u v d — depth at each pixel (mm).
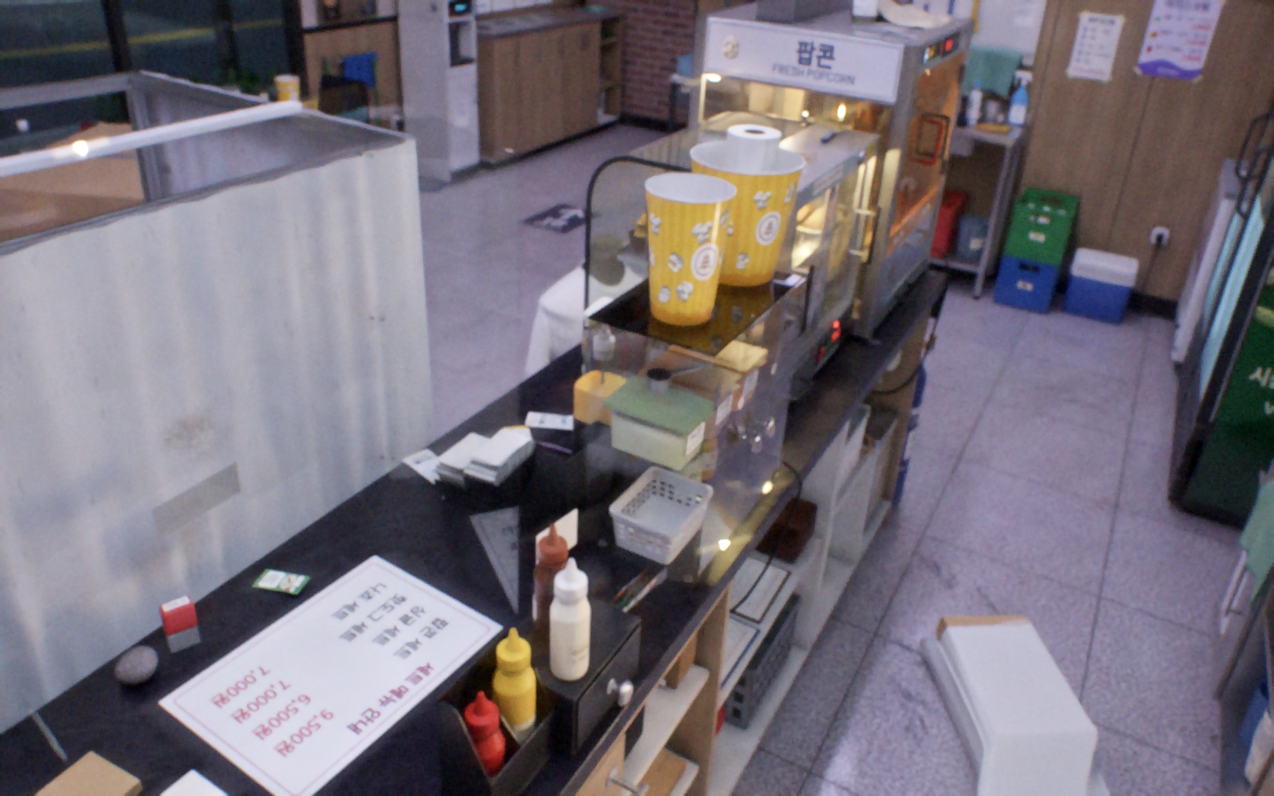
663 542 1668
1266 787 2039
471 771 1199
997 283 5373
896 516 3545
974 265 5420
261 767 1285
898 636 2981
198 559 1661
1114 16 4970
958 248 5503
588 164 7443
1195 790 2526
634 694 1438
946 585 3212
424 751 1325
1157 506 3704
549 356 3382
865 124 2553
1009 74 5242
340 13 6005
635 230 2184
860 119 2379
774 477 1902
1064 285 5592
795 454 2062
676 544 1693
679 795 2006
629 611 1596
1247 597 2554
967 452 3976
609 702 1393
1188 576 3329
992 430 4150
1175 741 2670
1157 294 5360
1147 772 2569
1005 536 3475
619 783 1481
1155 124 5059
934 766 2550
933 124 2631
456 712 1169
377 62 6337
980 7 5261
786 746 2579
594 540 1758
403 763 1306
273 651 1471
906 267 2820
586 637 1291
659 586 1656
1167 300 5344
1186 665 2939
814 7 2527
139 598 1576
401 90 6701
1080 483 3817
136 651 1404
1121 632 3056
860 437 2765
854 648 2923
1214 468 3539
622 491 1902
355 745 1326
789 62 2408
